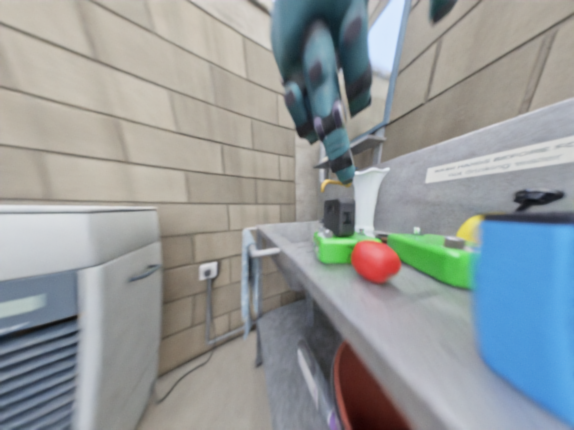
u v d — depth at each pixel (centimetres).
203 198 89.8
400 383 11.5
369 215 37.1
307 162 118.0
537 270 9.9
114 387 57.4
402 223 53.5
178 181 85.0
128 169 78.1
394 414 49.4
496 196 38.3
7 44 67.7
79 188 73.7
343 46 15.7
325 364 66.5
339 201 27.0
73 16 72.1
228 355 96.7
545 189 32.4
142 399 73.6
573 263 9.2
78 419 50.8
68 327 48.5
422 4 69.5
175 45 83.2
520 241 10.2
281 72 23.5
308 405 56.0
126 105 77.1
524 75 48.8
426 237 28.9
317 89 18.0
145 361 71.9
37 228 43.8
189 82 85.0
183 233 87.6
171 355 92.5
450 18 62.0
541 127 34.8
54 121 70.9
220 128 91.1
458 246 21.9
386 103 57.8
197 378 88.3
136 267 61.4
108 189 76.4
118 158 76.7
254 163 100.3
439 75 62.5
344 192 77.5
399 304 17.4
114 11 75.8
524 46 49.8
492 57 53.3
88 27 73.5
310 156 118.6
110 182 76.5
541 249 9.7
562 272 9.4
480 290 11.8
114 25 75.8
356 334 14.6
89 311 48.3
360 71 16.8
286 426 52.3
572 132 32.8
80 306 47.7
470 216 41.2
